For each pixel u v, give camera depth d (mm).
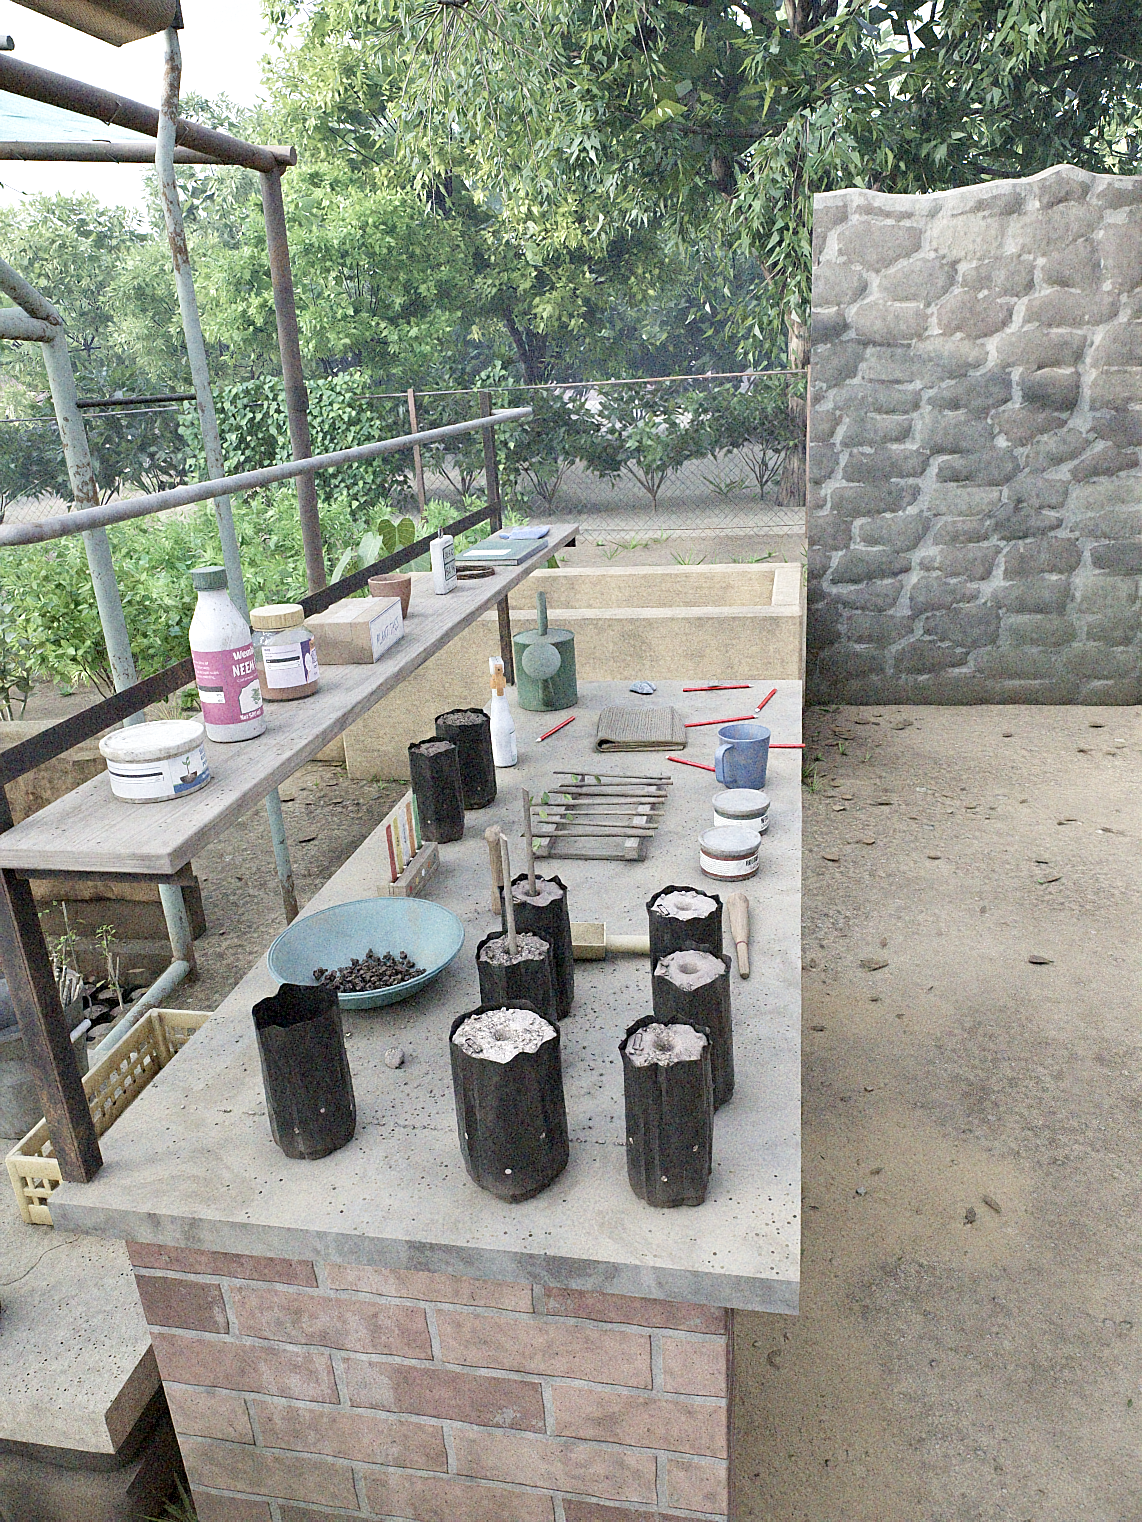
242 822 4185
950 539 4705
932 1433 1685
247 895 3591
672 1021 1075
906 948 3026
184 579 6939
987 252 4294
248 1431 1258
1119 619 4692
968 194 4233
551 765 2249
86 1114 1143
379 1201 1097
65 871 1019
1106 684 4796
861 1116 2382
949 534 4698
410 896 1691
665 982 1138
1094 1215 2080
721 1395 1093
